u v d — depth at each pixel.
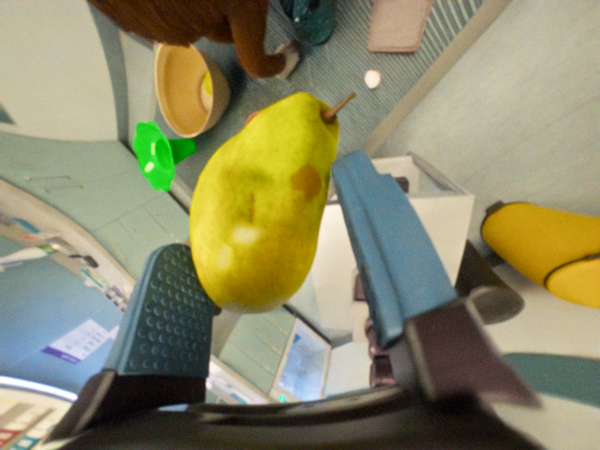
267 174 0.056
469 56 0.720
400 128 0.965
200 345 0.075
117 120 1.436
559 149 0.787
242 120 0.408
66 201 1.082
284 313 1.883
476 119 0.804
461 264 0.968
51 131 1.209
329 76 0.314
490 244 0.962
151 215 1.457
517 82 0.723
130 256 1.191
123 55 1.224
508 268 0.961
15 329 1.083
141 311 0.055
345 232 0.602
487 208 0.974
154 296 0.060
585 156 0.787
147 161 0.408
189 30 0.124
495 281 0.779
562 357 0.688
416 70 0.263
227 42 0.273
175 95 0.355
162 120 0.466
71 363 1.105
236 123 0.415
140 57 1.191
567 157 0.795
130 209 1.343
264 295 0.062
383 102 0.307
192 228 0.064
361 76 0.297
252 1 0.150
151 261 0.066
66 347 1.122
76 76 1.143
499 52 0.701
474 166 0.902
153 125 0.334
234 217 0.053
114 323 1.316
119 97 1.345
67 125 1.236
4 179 1.005
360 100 0.319
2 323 1.079
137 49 1.170
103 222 1.158
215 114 0.336
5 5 0.961
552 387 0.667
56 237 1.183
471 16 0.225
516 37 0.682
